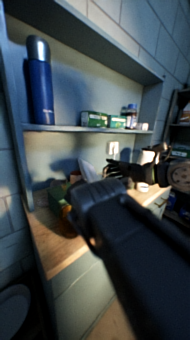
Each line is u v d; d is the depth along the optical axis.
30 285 0.692
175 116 1.560
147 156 0.757
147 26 0.788
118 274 0.073
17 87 0.442
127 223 0.094
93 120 0.576
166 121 1.425
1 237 0.579
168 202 1.642
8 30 0.387
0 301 0.607
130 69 0.676
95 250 0.102
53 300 0.357
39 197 0.554
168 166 0.272
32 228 0.389
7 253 0.620
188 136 1.546
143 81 0.833
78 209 0.125
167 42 0.981
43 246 0.334
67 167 0.688
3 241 0.588
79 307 0.499
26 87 0.460
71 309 0.442
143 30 0.775
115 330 0.732
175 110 1.502
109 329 0.734
